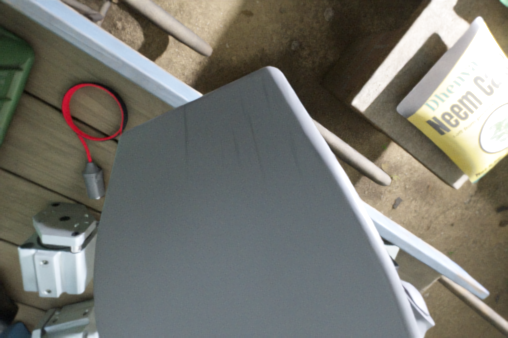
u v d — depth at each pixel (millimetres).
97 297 68
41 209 385
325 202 52
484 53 571
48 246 340
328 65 1083
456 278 431
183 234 62
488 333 1967
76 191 380
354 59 917
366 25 1037
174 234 63
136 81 263
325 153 55
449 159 756
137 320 64
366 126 1205
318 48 1052
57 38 305
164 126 76
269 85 66
